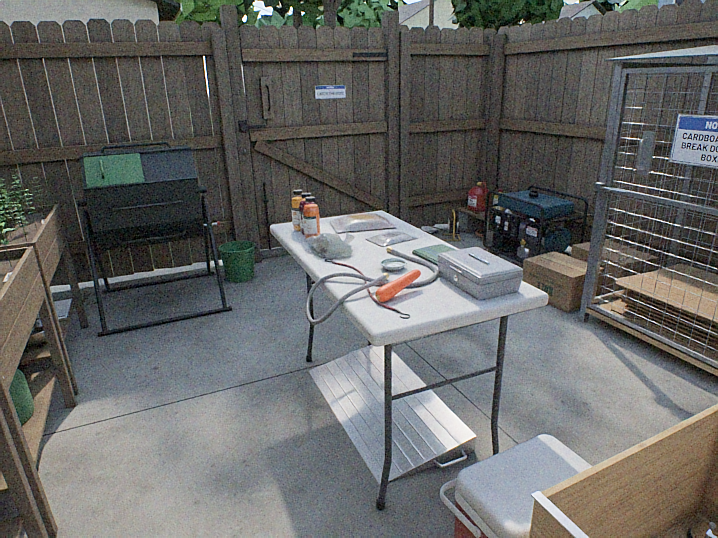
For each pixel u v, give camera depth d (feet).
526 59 13.573
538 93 13.386
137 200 9.144
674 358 8.122
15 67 9.853
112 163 9.078
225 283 11.798
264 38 11.567
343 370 7.920
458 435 6.200
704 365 7.356
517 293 4.952
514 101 14.291
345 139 13.241
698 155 6.912
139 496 5.635
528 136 14.015
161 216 9.418
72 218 11.188
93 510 5.448
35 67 9.995
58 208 8.858
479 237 14.758
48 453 6.334
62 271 11.453
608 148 8.272
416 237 6.803
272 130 12.218
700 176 9.805
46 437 6.634
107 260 11.808
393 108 13.353
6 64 9.773
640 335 8.314
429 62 13.726
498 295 4.893
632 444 6.233
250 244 12.162
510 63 14.166
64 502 5.559
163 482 5.837
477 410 6.997
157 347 8.938
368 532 5.118
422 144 14.465
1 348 4.570
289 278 12.001
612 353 8.337
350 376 7.741
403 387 7.256
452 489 5.639
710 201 9.709
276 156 12.473
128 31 10.493
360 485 5.735
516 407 7.034
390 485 5.723
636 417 6.732
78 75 10.365
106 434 6.680
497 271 4.813
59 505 5.517
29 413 5.904
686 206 7.212
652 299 8.028
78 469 6.056
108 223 9.055
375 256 6.123
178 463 6.135
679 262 10.527
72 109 10.520
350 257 6.111
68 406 7.243
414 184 14.786
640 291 8.217
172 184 9.318
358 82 12.886
